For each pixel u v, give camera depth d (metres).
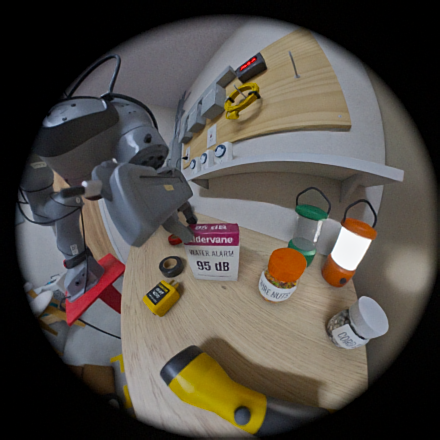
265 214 0.355
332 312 0.057
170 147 0.683
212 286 0.166
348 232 0.087
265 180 0.310
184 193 0.159
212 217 0.607
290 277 0.091
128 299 0.085
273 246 0.292
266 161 0.173
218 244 0.146
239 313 0.111
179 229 0.117
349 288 0.073
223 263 0.161
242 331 0.080
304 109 0.082
